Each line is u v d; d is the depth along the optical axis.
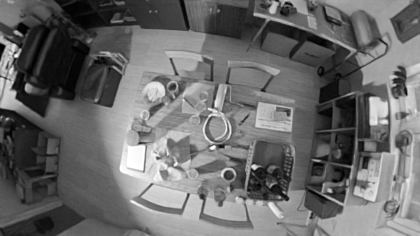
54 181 1.608
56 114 1.841
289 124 1.010
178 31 1.999
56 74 1.357
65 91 1.584
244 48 1.935
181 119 1.036
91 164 1.710
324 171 1.637
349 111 1.330
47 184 1.557
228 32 1.808
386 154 0.722
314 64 1.818
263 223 1.571
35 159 1.467
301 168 1.673
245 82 1.855
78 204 1.602
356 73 1.433
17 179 1.012
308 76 1.863
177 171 0.966
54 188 1.572
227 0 1.279
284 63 1.895
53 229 1.481
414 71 0.648
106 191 1.650
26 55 0.837
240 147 1.001
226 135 1.015
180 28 1.876
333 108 1.408
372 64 1.150
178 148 1.003
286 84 1.846
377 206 0.788
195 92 1.064
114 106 1.836
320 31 1.168
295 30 1.618
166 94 1.067
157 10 1.538
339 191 1.254
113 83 1.713
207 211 1.615
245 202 0.939
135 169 0.975
